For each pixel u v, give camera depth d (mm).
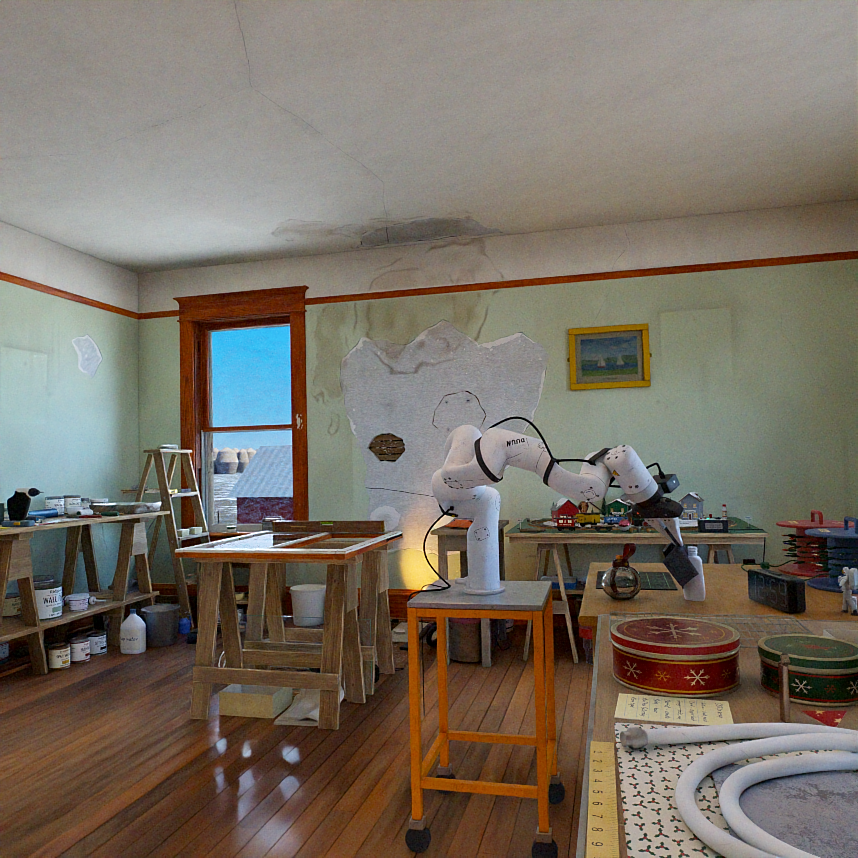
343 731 2852
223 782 2414
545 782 1872
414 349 4914
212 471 5439
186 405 5324
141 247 4849
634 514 1771
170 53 2581
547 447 1702
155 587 5338
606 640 1341
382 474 4939
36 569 4432
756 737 853
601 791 728
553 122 3191
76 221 4305
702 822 631
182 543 5293
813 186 4028
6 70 2658
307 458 5080
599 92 2936
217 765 2553
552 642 2221
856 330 4227
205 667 3046
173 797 2311
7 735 2884
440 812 2172
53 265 4655
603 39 2562
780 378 4323
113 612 4339
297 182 3801
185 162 3513
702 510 4079
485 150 3464
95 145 3300
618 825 665
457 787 1928
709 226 4456
